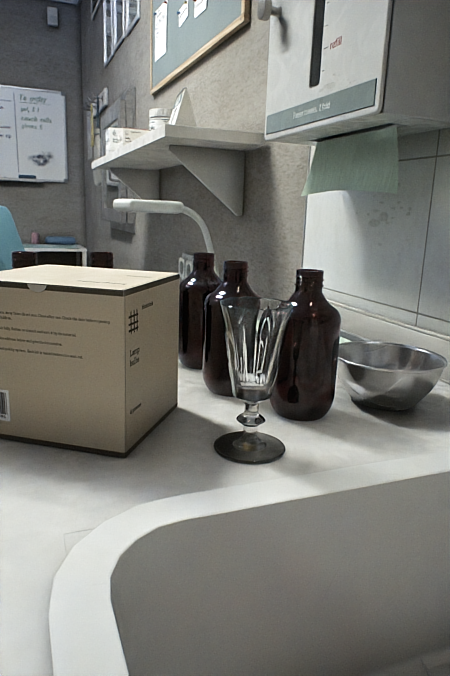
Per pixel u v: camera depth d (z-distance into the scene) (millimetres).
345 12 579
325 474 379
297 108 683
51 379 405
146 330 420
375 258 746
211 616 331
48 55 3491
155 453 415
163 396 473
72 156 3684
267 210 1075
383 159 623
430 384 506
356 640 375
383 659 386
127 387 396
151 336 432
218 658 335
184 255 1586
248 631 342
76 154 3690
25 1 3376
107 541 294
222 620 334
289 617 352
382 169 623
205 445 433
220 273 1341
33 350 403
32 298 394
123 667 214
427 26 534
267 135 769
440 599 401
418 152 656
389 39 524
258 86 1084
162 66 1699
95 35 2974
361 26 555
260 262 1118
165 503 334
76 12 3493
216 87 1301
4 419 424
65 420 410
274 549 344
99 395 397
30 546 297
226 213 1283
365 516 368
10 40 3394
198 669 330
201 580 326
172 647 317
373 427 483
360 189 650
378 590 378
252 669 345
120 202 910
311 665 363
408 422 498
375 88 538
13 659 223
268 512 339
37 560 285
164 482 372
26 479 369
